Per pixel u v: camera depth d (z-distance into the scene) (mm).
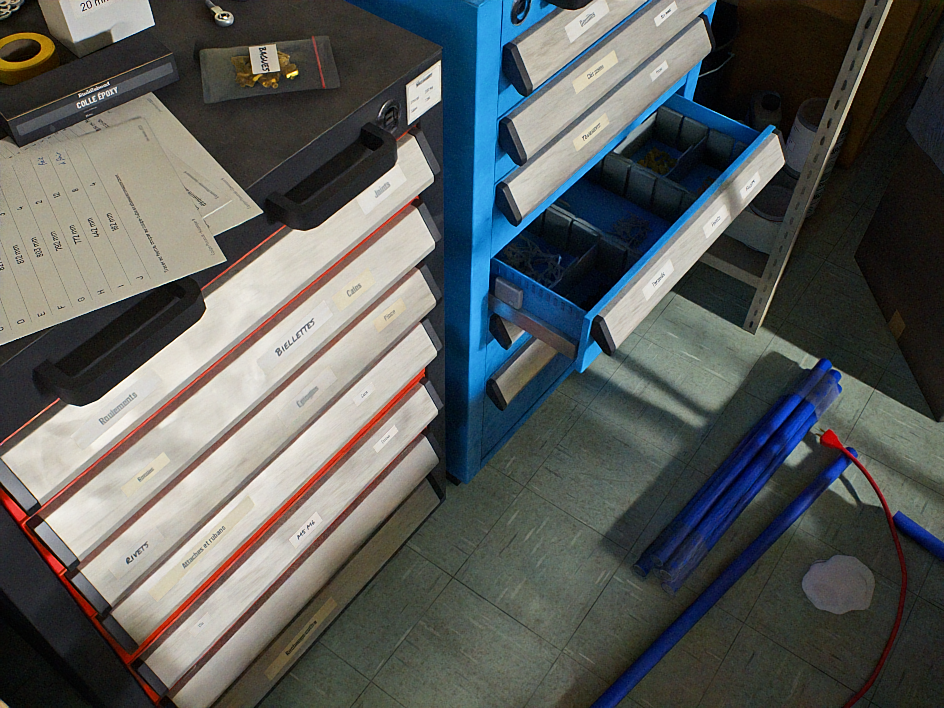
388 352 1206
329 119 895
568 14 1103
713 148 1587
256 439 1022
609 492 1782
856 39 1477
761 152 1477
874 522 1752
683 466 1821
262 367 956
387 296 1129
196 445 914
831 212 2142
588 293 1428
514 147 1141
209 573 1057
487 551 1701
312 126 888
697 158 1598
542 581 1667
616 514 1753
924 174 1872
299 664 1567
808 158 1667
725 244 2030
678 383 1945
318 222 867
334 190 869
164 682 1110
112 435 801
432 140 1047
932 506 1776
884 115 2267
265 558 1191
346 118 900
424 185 1013
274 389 973
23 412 749
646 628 1617
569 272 1381
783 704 1541
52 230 794
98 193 823
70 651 972
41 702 1521
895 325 2021
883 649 1602
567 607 1638
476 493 1775
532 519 1743
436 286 1177
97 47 956
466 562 1687
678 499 1775
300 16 1002
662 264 1332
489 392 1557
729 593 1659
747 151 1473
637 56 1277
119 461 864
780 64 2117
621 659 1582
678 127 1608
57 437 771
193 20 993
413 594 1647
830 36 2006
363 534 1383
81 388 726
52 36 971
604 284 1440
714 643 1603
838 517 1758
